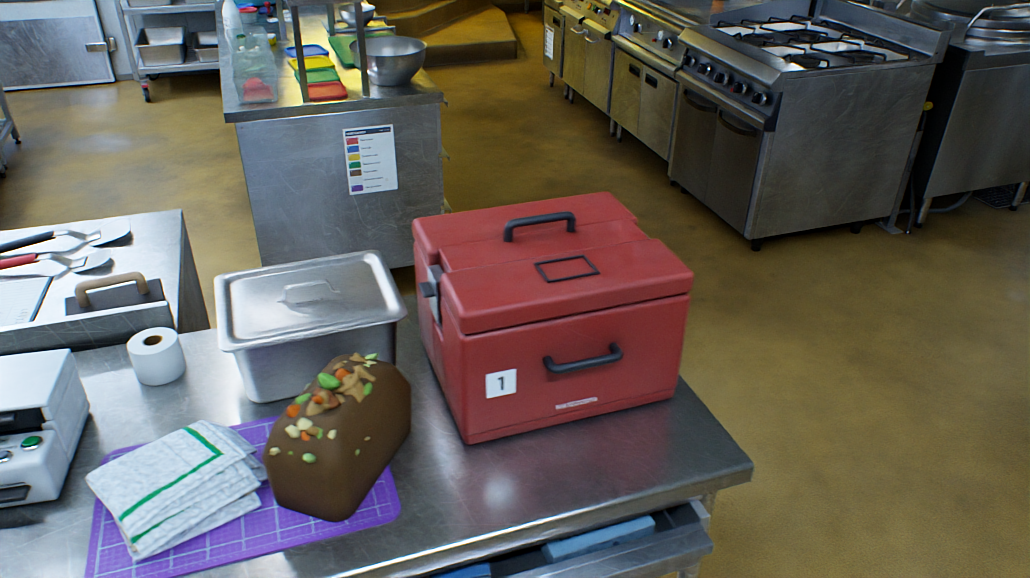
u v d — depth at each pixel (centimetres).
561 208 147.4
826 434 266.8
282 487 116.4
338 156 292.8
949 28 354.2
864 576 217.6
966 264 368.5
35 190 422.3
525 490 123.8
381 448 123.2
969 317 329.9
